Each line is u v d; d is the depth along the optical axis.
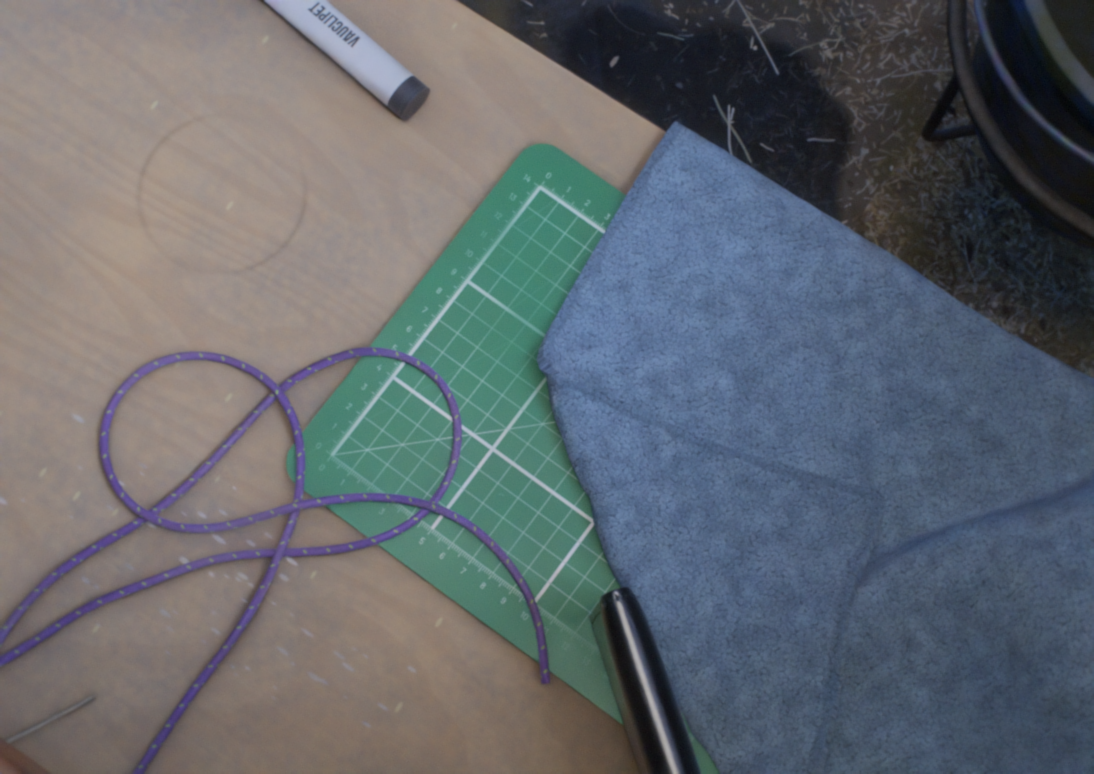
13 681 0.730
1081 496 0.699
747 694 0.715
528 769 0.725
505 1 1.711
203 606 0.737
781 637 0.713
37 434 0.751
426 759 0.726
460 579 0.737
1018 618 0.685
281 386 0.752
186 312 0.762
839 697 0.707
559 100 0.782
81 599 0.737
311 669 0.733
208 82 0.782
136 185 0.772
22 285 0.763
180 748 0.726
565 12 1.710
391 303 0.763
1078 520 0.685
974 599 0.698
